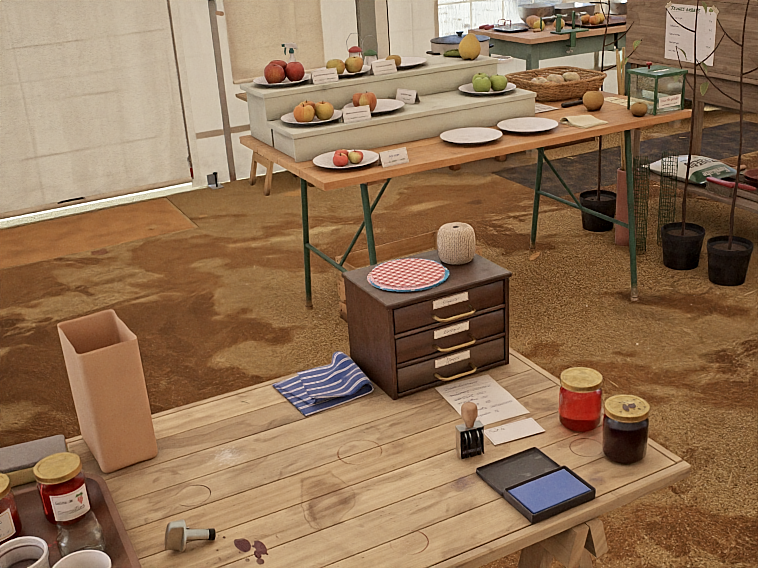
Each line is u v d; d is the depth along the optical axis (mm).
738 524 2332
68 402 3156
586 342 3347
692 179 4267
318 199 5200
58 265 4449
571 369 1427
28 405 3151
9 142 4981
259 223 4862
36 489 1317
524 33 5637
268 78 3247
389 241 4480
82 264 4442
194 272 4248
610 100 3658
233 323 3691
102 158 5253
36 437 2948
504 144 3098
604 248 4220
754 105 3790
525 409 1486
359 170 2899
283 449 1420
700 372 3086
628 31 4323
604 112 3467
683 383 3024
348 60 3383
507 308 1592
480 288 1550
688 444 2689
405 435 1437
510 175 5423
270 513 1270
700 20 3907
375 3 5744
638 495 1278
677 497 2456
